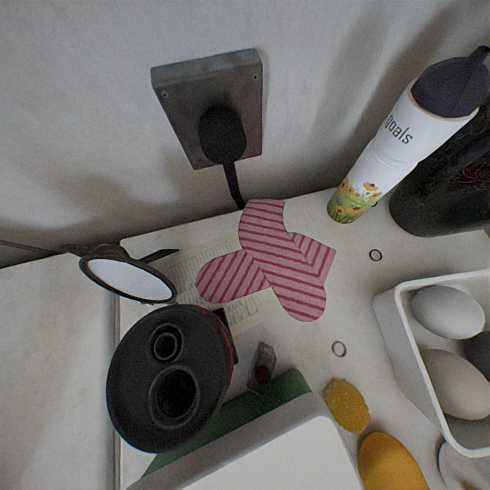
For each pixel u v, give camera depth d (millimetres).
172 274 304
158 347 168
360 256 307
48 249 430
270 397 204
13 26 140
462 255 304
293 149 335
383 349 262
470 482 185
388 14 191
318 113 279
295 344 267
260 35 181
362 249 311
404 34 212
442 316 220
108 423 249
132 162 274
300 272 293
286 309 279
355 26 193
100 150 245
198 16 159
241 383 253
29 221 332
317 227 326
